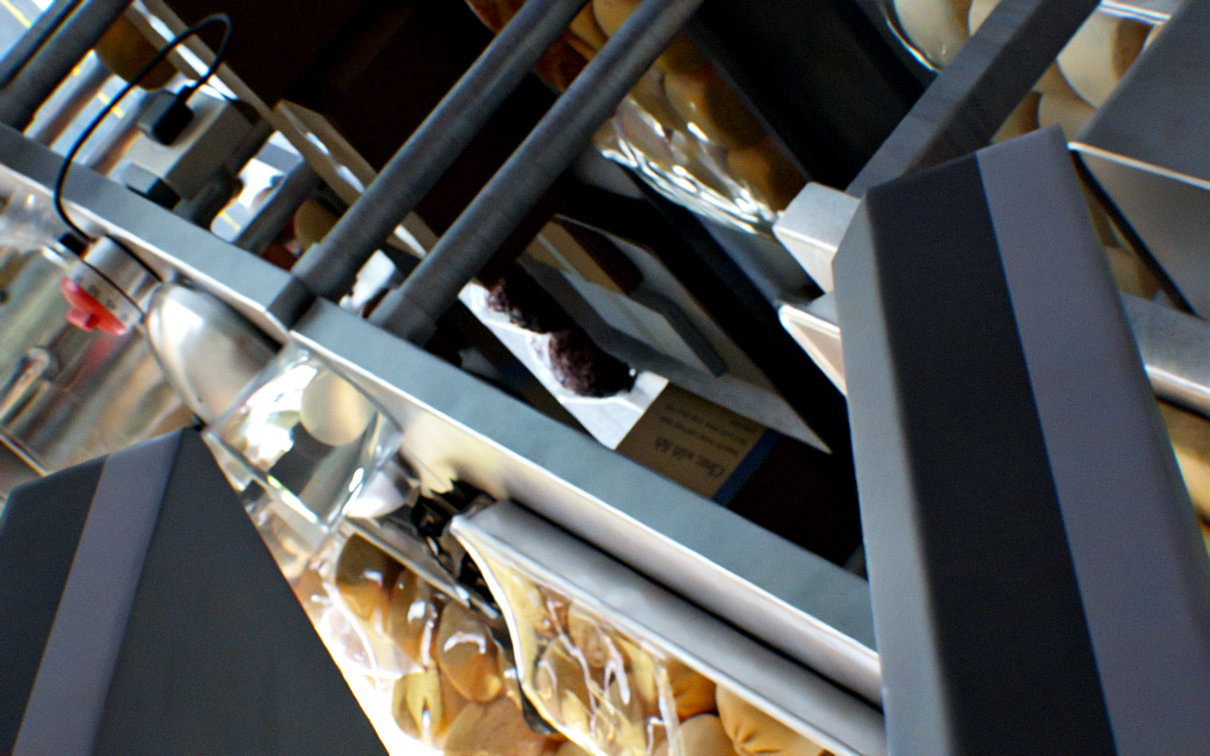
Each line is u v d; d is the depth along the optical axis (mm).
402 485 2322
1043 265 90
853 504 3755
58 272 2650
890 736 76
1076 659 72
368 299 3949
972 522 79
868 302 93
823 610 1622
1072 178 94
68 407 2619
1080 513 77
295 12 3227
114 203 2411
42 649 94
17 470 2623
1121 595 73
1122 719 69
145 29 3355
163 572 98
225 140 2397
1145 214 1425
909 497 82
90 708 89
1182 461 1179
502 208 2153
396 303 2135
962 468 82
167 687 95
